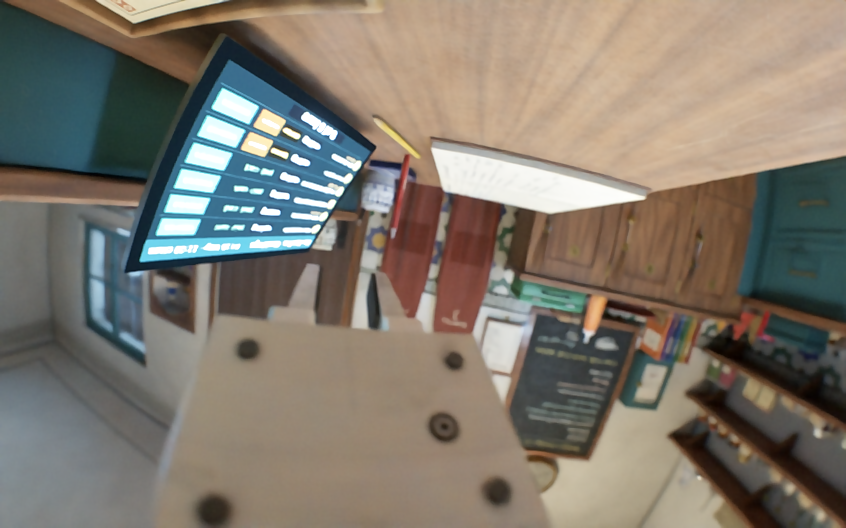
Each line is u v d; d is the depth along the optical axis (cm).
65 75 13.4
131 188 21.6
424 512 5.1
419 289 145.5
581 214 99.0
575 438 142.4
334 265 157.1
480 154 34.8
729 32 7.4
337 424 6.3
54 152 14.4
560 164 33.2
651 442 136.5
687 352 107.0
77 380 194.2
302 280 12.4
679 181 26.1
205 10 11.0
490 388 8.4
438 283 143.9
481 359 9.3
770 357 95.3
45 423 137.8
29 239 191.1
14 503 75.7
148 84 20.8
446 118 27.6
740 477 89.1
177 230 18.5
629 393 129.2
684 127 15.8
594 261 98.9
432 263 148.3
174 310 192.7
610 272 98.2
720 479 92.5
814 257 61.5
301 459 5.4
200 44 17.0
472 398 7.9
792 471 59.4
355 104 27.9
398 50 16.7
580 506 146.1
